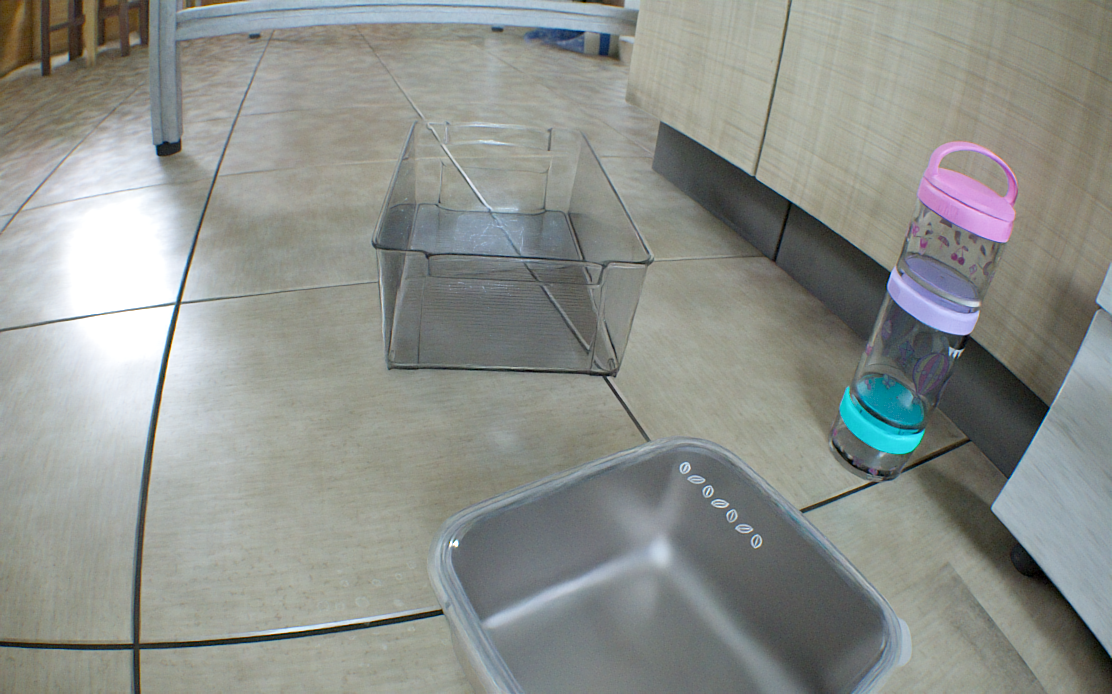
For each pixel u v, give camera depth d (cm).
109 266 52.6
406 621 29.3
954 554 35.7
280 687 24.4
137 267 53.1
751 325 57.8
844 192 51.0
